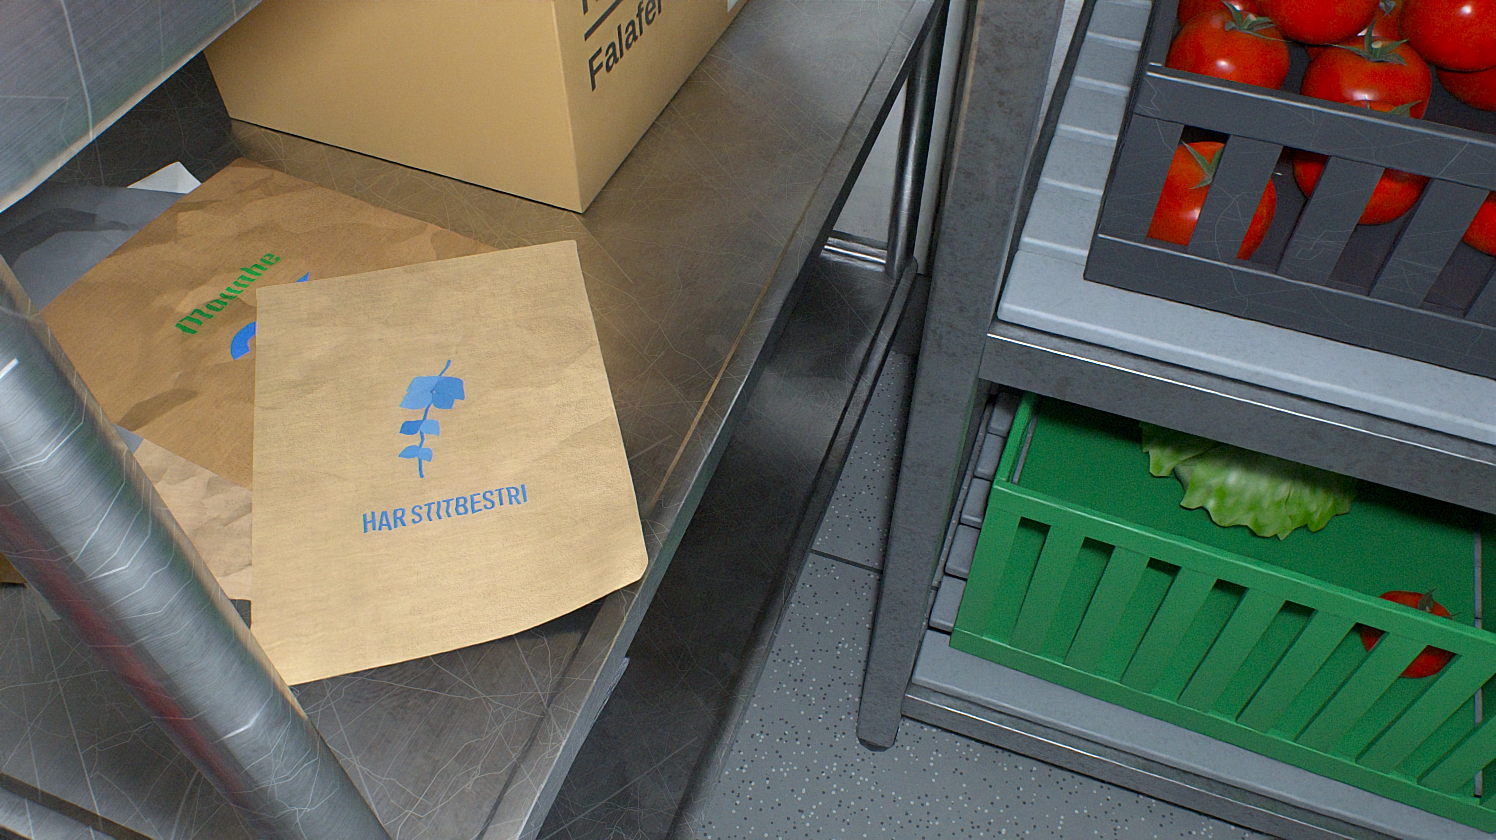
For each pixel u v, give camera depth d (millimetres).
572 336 561
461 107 599
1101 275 564
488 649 452
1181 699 815
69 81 142
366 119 634
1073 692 870
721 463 923
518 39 550
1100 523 709
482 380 541
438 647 450
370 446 513
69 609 189
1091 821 925
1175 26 719
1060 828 921
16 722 430
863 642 1030
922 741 970
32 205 625
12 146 136
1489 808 769
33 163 140
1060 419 1031
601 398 535
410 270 588
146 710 218
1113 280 563
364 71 607
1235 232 520
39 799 409
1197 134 646
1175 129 494
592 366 548
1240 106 474
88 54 143
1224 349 553
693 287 586
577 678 429
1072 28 764
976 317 565
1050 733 861
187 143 664
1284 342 557
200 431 518
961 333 577
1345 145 471
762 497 901
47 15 136
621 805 741
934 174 1077
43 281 584
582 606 465
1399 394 535
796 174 647
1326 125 467
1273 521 880
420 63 587
